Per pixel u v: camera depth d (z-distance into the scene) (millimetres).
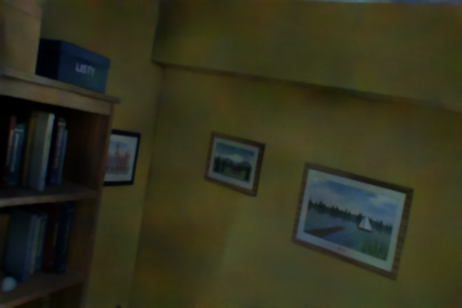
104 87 1212
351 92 1397
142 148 1889
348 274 1447
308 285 1524
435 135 1318
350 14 1351
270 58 1503
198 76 1839
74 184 1305
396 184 1364
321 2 1407
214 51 1638
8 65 920
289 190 1581
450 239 1283
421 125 1342
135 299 1985
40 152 1117
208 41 1656
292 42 1459
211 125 1789
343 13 1364
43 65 1088
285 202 1588
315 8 1418
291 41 1461
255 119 1675
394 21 1276
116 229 1807
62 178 1352
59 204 1238
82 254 1306
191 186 1833
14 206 1176
